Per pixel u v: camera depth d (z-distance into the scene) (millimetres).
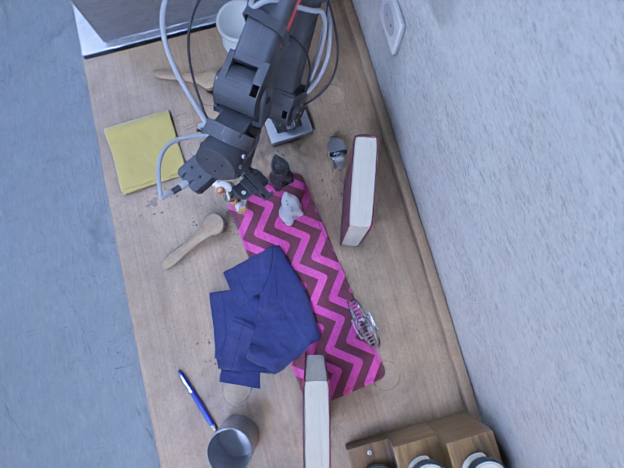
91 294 1755
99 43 974
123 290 1757
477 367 780
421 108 724
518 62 425
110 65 965
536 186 450
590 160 361
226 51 969
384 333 868
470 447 703
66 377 1702
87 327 1734
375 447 801
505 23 429
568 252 425
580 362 451
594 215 374
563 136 387
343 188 917
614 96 318
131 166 915
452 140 633
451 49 560
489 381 737
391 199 913
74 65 1920
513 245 532
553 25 362
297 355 838
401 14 694
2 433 1668
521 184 478
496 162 521
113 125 942
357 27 956
